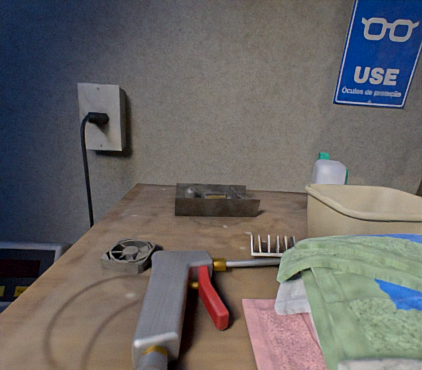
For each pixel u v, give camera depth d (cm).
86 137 42.3
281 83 44.4
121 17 40.4
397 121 47.2
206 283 17.3
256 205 33.8
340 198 29.5
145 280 19.8
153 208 35.7
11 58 41.7
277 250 21.3
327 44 42.7
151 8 40.2
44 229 51.3
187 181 49.3
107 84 40.0
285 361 13.3
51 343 13.9
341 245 15.6
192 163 48.2
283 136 47.3
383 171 50.2
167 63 42.7
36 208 49.9
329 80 44.5
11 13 39.8
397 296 12.0
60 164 47.3
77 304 16.8
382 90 45.1
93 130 42.0
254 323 15.7
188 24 41.0
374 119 46.9
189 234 28.4
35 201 49.4
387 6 41.1
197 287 17.8
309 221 27.5
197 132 46.5
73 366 12.7
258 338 14.6
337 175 33.5
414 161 49.8
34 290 17.8
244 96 44.8
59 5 39.7
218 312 14.7
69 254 22.6
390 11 41.4
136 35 41.3
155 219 31.9
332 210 22.8
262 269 22.5
